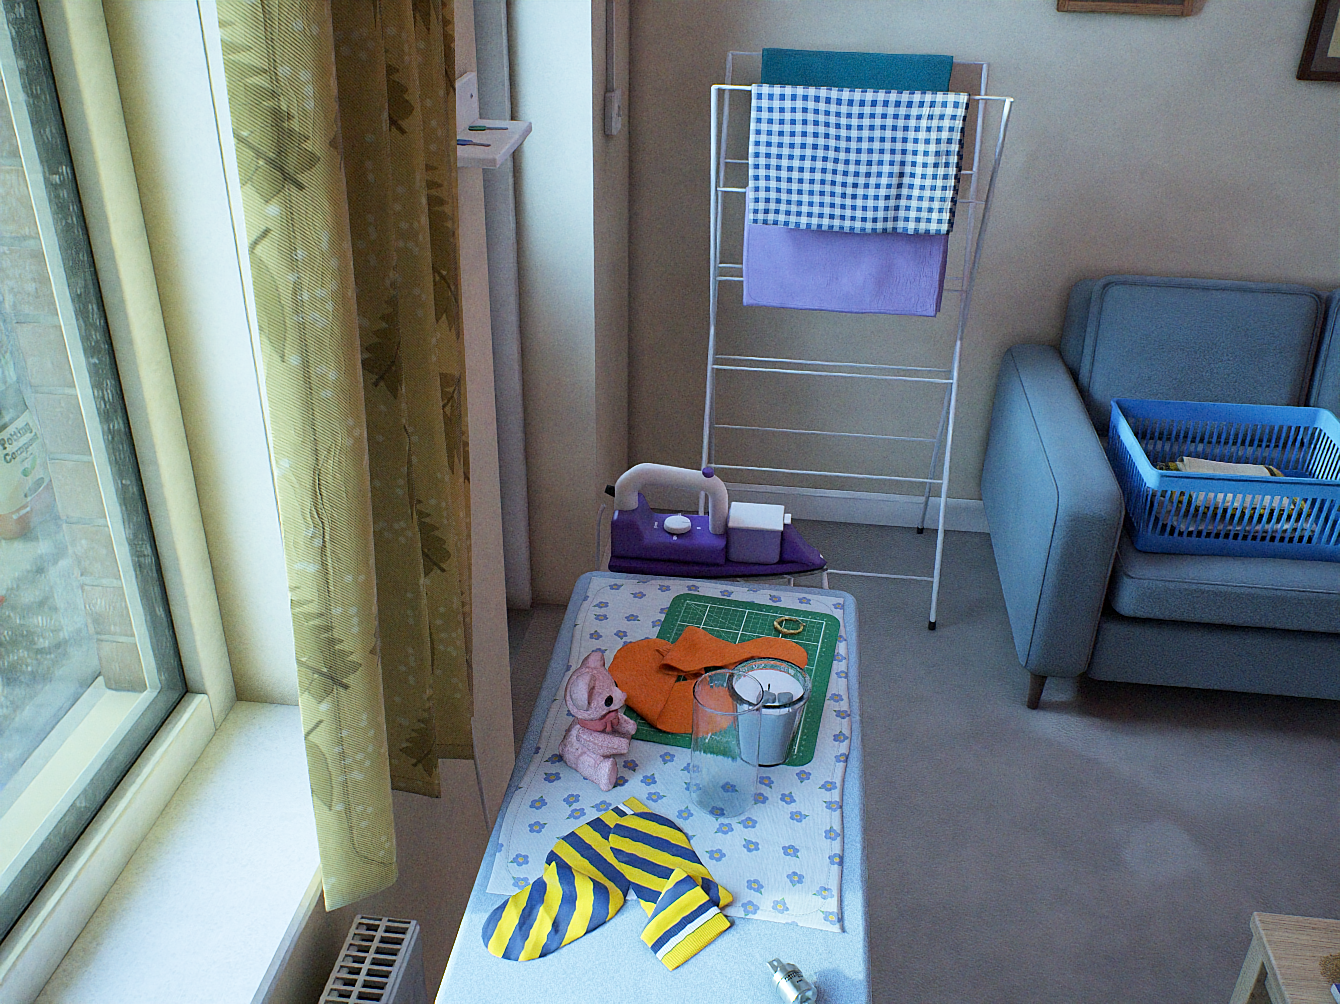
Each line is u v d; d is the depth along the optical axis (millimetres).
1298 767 2663
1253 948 1744
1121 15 2838
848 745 1359
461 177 1610
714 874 1190
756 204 2629
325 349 901
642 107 3063
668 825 1241
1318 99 2877
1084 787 2595
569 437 2918
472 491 1787
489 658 1974
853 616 1584
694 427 3478
